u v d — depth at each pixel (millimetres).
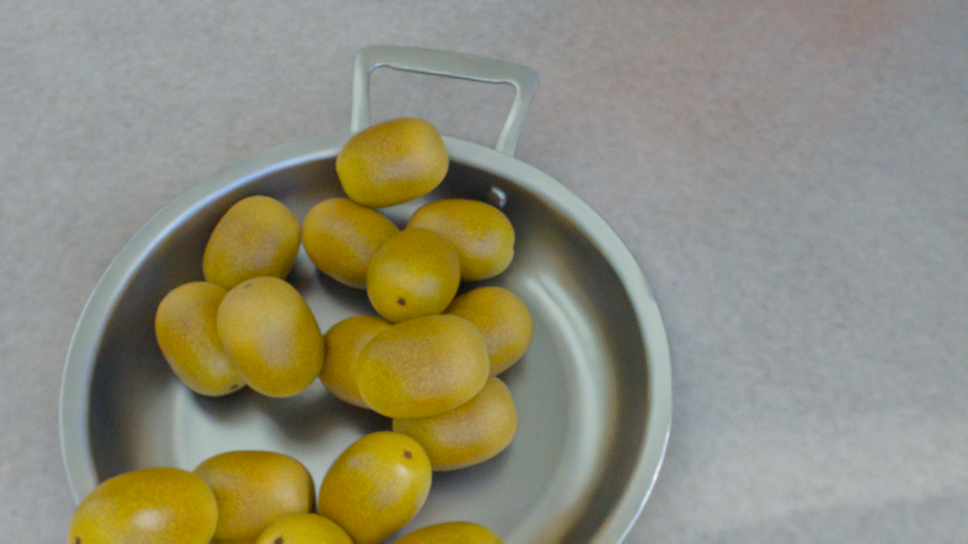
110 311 517
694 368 558
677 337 570
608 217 621
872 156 658
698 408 543
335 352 503
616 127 667
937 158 658
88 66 689
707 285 592
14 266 587
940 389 554
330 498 457
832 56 715
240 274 539
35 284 580
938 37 731
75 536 403
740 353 565
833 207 630
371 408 508
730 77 699
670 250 607
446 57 608
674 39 721
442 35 717
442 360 446
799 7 746
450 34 717
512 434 495
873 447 532
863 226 622
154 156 641
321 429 527
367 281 509
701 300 586
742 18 737
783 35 727
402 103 675
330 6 733
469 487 510
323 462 516
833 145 662
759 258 605
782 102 685
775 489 516
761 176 644
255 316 471
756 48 717
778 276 597
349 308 573
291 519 434
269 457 470
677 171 645
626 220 620
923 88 698
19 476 509
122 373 524
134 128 656
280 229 549
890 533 503
